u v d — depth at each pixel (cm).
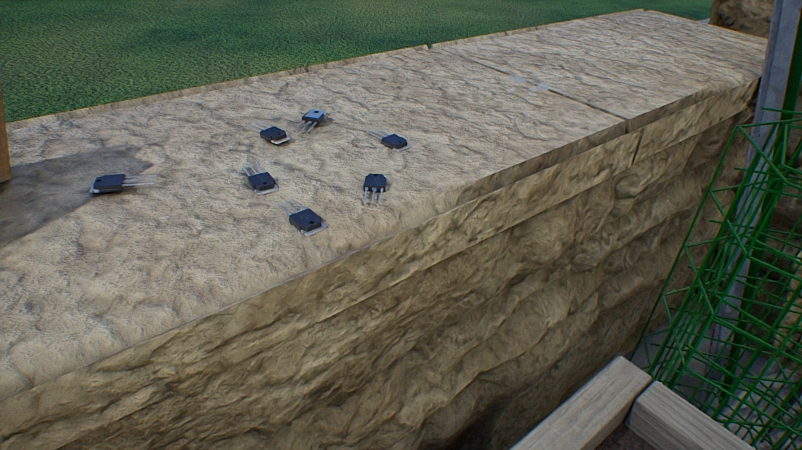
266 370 32.5
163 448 31.5
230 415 33.1
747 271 77.5
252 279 28.4
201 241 30.5
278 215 33.2
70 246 29.5
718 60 71.0
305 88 52.7
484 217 38.2
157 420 29.0
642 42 76.5
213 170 37.6
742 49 77.7
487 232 39.6
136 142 40.8
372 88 53.7
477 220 37.7
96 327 24.5
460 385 53.2
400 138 42.7
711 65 68.6
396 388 46.8
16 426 21.9
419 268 36.0
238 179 36.8
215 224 32.0
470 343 52.3
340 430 43.0
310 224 31.7
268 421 36.0
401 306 38.0
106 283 27.1
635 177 57.5
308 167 38.7
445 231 35.7
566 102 53.5
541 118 49.5
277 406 35.1
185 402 29.7
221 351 27.4
